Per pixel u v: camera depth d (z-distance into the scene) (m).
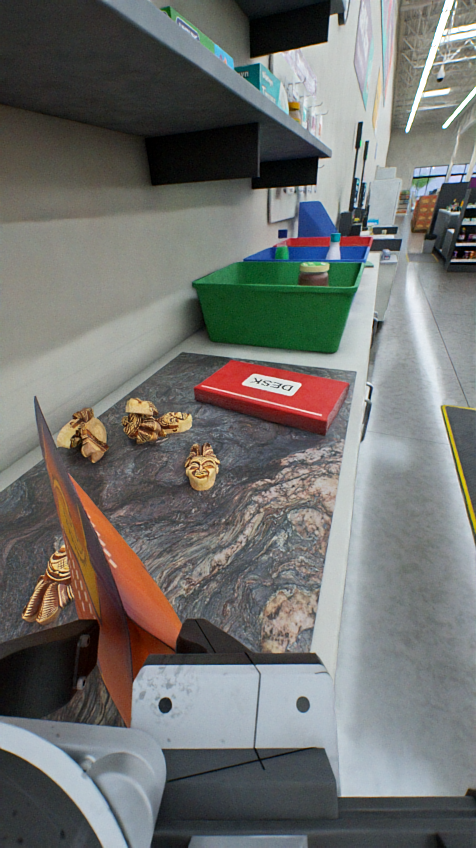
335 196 3.267
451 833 0.054
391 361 2.865
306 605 0.302
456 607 1.148
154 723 0.067
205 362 0.781
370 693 0.961
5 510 0.418
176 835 0.055
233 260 1.169
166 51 0.293
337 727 0.903
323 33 0.930
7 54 0.282
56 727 0.055
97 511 0.190
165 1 0.646
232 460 0.478
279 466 0.462
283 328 0.792
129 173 0.633
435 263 6.682
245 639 0.281
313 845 0.054
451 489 1.603
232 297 0.789
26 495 0.439
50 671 0.110
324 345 0.782
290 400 0.555
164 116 0.502
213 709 0.067
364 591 1.210
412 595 1.189
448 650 1.042
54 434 0.560
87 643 0.121
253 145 0.590
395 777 0.820
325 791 0.058
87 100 0.410
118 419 0.587
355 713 0.926
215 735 0.066
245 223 1.216
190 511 0.402
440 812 0.058
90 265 0.582
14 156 0.436
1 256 0.441
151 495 0.428
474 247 5.845
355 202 3.611
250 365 0.682
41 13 0.227
